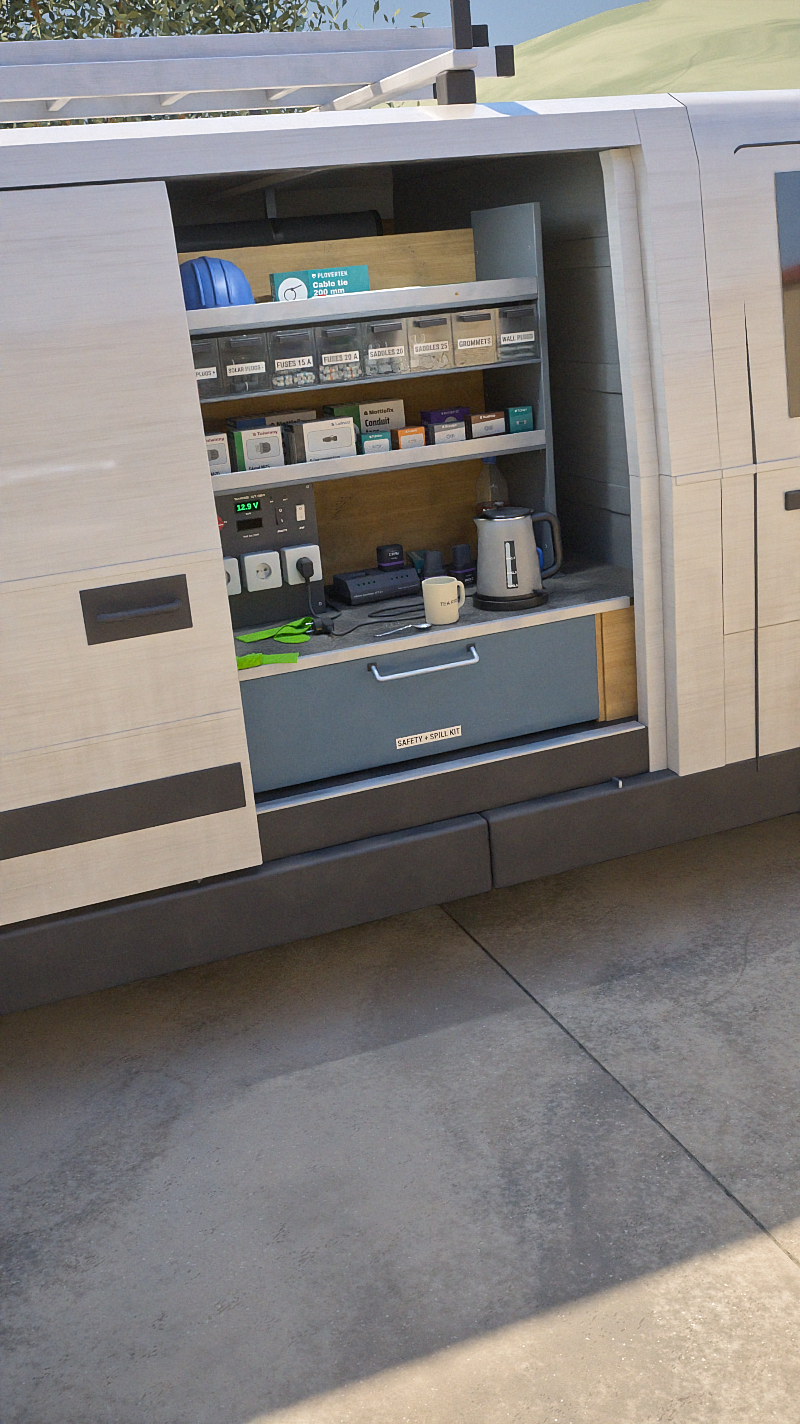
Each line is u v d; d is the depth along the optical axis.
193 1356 2.245
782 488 3.185
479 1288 2.336
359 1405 2.119
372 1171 2.662
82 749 2.743
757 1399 2.063
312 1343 2.249
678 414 3.050
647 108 2.940
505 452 3.356
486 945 3.487
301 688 3.015
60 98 3.023
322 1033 3.156
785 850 3.862
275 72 3.159
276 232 4.134
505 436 3.345
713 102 3.007
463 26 2.825
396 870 3.074
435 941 3.531
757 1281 2.294
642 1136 2.692
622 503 3.485
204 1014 3.283
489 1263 2.391
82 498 2.629
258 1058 3.079
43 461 2.593
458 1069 2.969
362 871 3.044
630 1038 3.025
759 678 3.305
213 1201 2.617
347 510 3.615
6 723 2.675
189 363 2.658
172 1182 2.683
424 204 4.289
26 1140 2.858
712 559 3.166
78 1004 3.382
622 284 3.012
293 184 4.046
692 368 3.044
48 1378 2.226
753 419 3.118
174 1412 2.137
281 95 3.478
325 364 3.140
